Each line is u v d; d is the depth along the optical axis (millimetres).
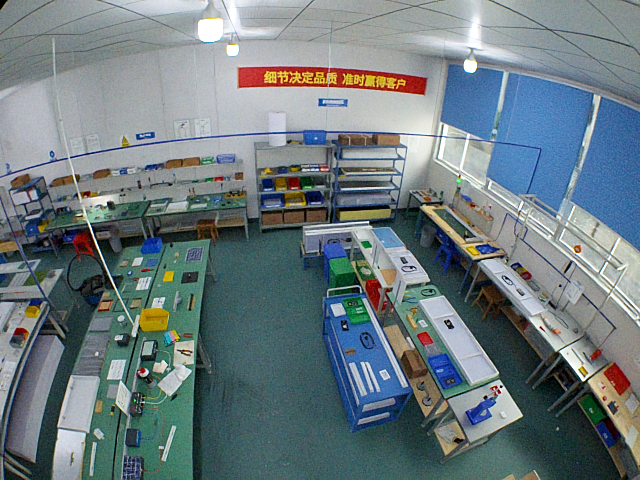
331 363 3322
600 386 2252
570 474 2034
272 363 3524
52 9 655
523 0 844
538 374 3334
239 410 2950
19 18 495
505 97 3972
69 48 1740
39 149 4117
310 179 5910
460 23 1689
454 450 2269
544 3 772
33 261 2884
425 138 6199
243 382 3259
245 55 4482
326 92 5202
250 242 5754
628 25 469
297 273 5039
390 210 6521
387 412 2789
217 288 4600
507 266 4155
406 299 3483
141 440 1851
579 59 1476
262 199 6080
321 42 4639
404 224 6679
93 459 1573
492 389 2434
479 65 4309
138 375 2299
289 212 6022
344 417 2969
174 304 3146
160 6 1323
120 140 4666
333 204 6155
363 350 2785
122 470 1560
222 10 1749
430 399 2948
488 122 4482
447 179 6012
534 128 3556
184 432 1994
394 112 5713
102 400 2059
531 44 1668
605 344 2665
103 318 2867
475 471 2358
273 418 2911
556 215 3425
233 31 2989
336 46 4734
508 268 4112
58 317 3259
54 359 2885
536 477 1773
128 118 4499
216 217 5926
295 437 2745
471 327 4123
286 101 5134
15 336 2300
